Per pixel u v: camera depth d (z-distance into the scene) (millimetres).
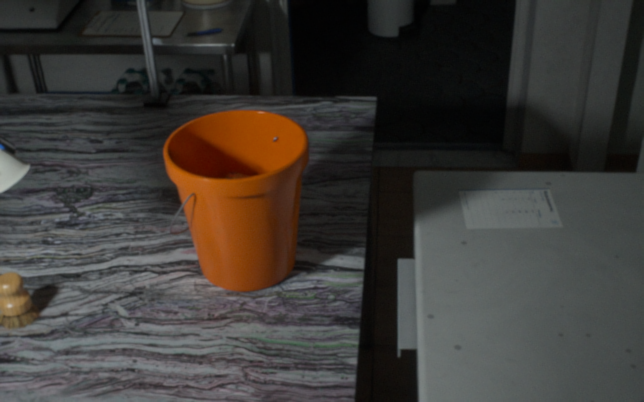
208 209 1521
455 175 1985
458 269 1697
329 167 2019
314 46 4749
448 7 5173
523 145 3577
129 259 1745
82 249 1778
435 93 4232
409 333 1577
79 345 1538
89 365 1495
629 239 1762
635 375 1446
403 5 4699
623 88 3406
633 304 1595
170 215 1872
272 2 3387
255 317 1587
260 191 1484
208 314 1597
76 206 1912
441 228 1813
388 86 4311
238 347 1522
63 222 1862
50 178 2014
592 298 1613
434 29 4900
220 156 1705
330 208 1877
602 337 1525
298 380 1451
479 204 1883
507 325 1558
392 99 4192
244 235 1550
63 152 2114
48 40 2872
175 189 1959
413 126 3961
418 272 1697
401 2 4684
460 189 1936
